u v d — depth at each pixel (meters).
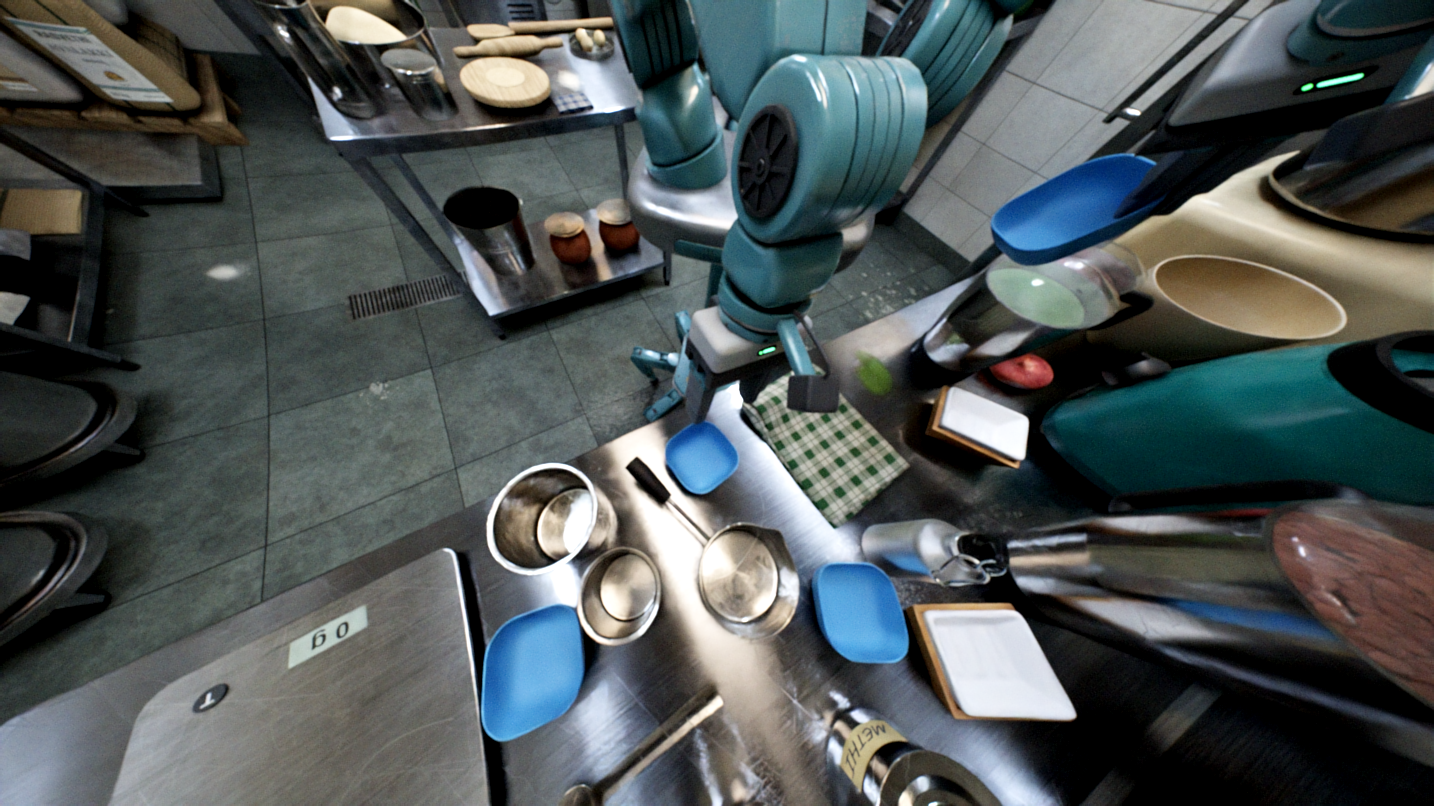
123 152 1.822
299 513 1.205
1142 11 1.327
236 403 1.373
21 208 1.544
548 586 0.411
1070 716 0.356
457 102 0.985
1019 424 0.514
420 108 0.911
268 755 0.333
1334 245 0.559
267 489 1.237
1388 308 0.549
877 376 0.594
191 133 1.938
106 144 1.833
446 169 2.165
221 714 0.345
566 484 0.439
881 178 0.150
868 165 0.142
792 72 0.128
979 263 1.214
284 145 2.107
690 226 0.563
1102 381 0.618
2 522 1.034
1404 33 0.235
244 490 1.233
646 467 0.407
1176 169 0.316
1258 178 0.623
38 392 1.136
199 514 1.196
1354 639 0.260
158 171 1.791
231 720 0.343
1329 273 0.562
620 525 0.449
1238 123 0.278
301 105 2.297
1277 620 0.264
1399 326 0.549
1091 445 0.498
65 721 0.359
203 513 1.198
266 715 0.344
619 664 0.382
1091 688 0.411
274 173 1.992
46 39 1.742
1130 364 0.490
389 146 0.899
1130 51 1.359
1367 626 0.261
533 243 1.666
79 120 1.891
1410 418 0.360
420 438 1.348
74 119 1.884
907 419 0.557
